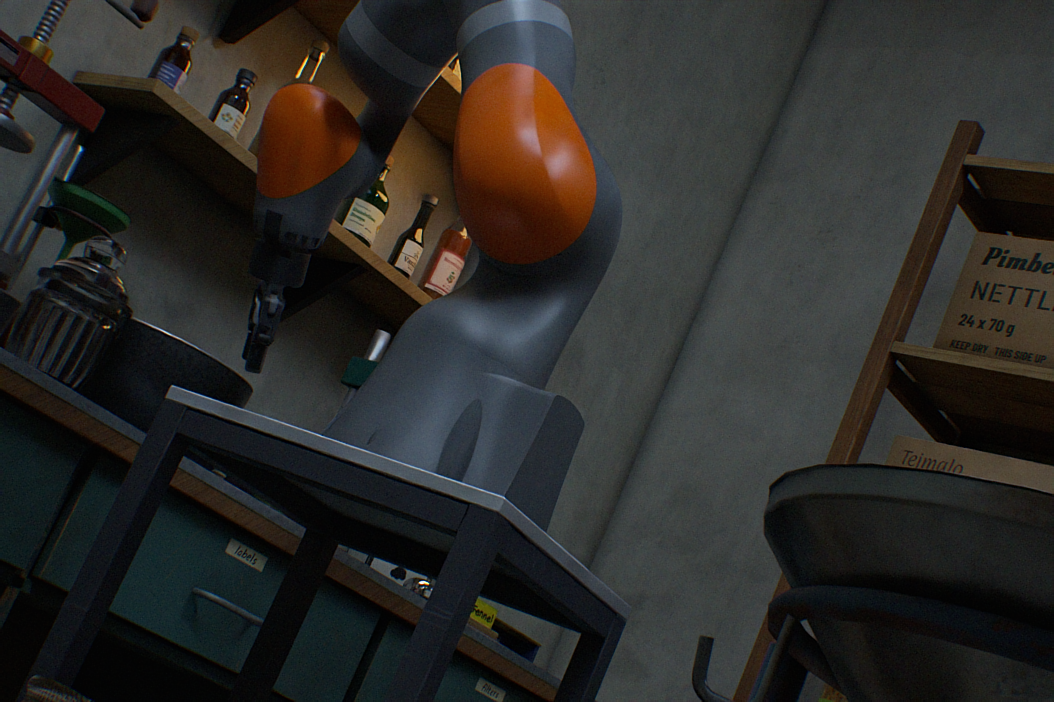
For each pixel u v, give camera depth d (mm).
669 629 3824
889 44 4203
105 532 1878
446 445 1902
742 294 4109
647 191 3945
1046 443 3473
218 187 3013
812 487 739
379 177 3176
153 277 2988
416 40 2289
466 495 1744
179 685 2818
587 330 3864
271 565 2488
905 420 3747
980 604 676
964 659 690
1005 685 681
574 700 1990
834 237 4045
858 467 716
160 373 2316
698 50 4004
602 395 3937
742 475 3897
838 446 3322
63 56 2796
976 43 4074
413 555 2134
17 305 2289
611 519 4027
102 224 2660
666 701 3752
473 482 1888
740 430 3950
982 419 3501
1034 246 3350
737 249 4173
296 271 2432
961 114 4010
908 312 3387
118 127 2811
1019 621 658
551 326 2016
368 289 3226
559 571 1868
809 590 740
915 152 4030
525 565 1801
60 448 2199
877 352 3367
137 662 2888
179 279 3029
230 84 3046
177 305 3034
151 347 2314
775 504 778
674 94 3964
